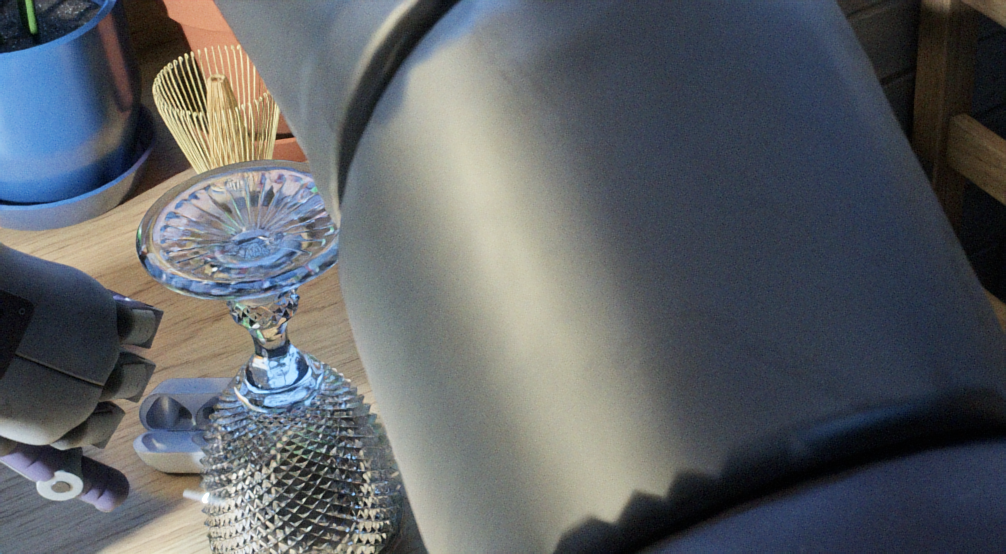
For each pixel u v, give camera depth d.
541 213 0.228
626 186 0.225
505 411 0.225
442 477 0.235
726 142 0.228
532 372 0.223
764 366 0.215
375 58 0.254
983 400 0.222
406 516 0.839
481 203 0.232
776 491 0.211
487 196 0.232
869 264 0.225
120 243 1.016
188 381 0.889
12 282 0.707
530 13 0.237
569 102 0.231
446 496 0.234
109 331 0.737
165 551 0.834
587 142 0.229
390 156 0.243
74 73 0.979
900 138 0.248
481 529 0.228
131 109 1.023
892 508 0.205
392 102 0.243
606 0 0.236
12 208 1.013
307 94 0.270
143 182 1.059
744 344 0.216
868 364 0.216
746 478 0.210
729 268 0.220
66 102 0.984
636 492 0.213
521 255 0.227
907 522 0.203
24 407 0.723
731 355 0.215
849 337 0.218
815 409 0.213
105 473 0.790
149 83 1.140
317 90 0.266
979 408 0.221
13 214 1.017
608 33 0.234
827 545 0.202
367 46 0.255
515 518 0.223
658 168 0.226
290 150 1.049
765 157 0.228
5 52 1.003
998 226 1.732
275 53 0.284
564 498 0.218
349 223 0.251
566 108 0.231
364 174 0.247
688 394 0.215
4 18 1.034
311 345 0.937
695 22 0.236
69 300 0.723
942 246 0.237
